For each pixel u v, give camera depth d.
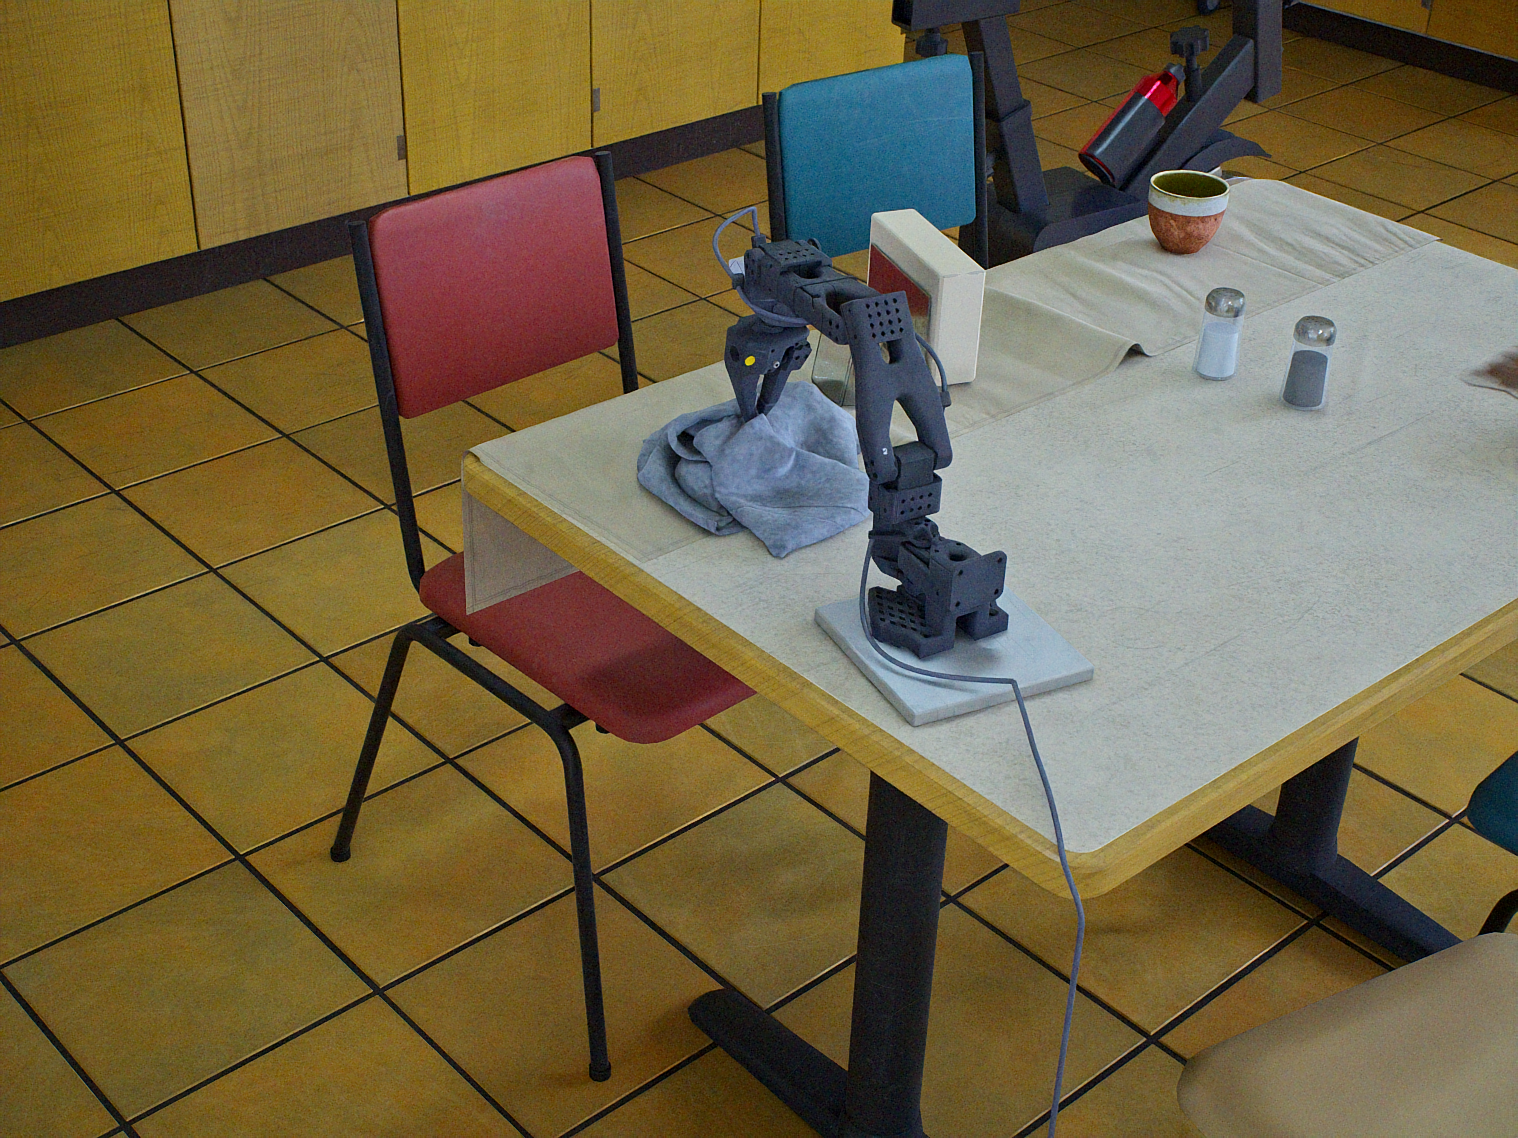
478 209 2.233
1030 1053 2.282
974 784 1.462
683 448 1.812
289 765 2.686
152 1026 2.275
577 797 2.097
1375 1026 1.698
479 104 4.095
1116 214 3.294
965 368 1.994
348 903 2.458
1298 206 2.453
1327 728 1.539
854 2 4.688
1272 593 1.698
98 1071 2.216
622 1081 2.226
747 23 4.492
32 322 3.726
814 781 2.692
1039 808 1.441
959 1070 2.256
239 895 2.465
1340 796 2.455
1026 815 1.434
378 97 3.929
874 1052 2.023
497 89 4.110
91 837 2.549
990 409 1.968
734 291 4.041
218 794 2.630
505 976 2.360
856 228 2.671
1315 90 5.228
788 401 1.835
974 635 1.594
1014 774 1.474
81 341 3.749
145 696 2.808
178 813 2.594
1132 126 3.309
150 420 3.496
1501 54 5.146
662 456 1.812
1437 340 2.138
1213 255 2.315
